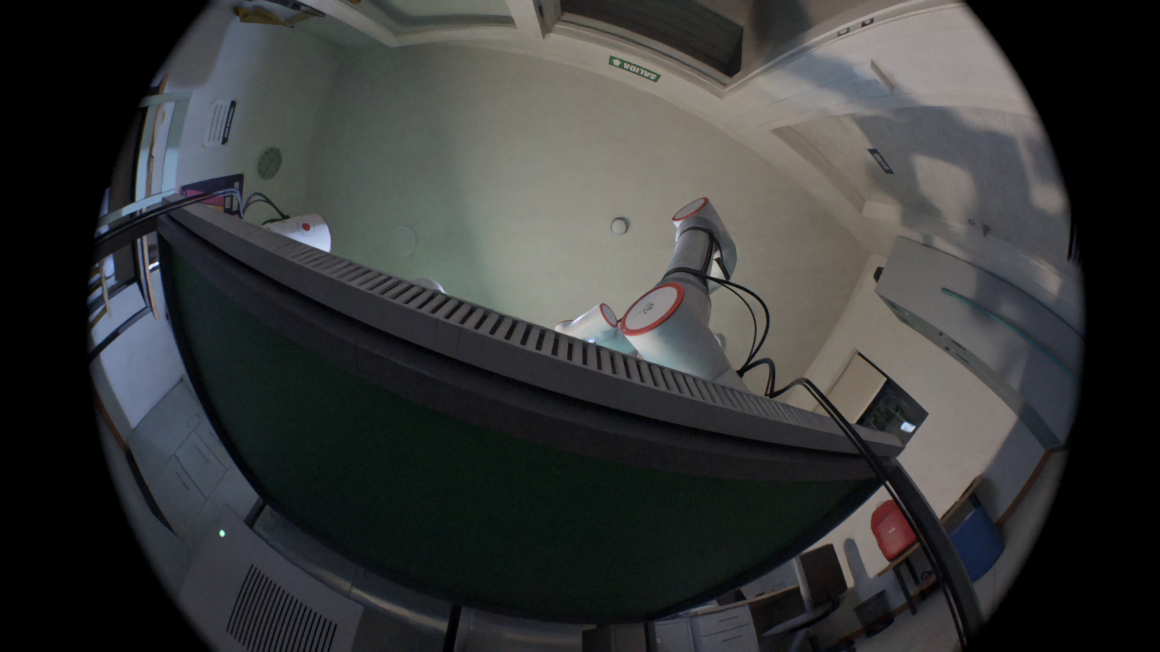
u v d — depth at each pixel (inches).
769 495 14.04
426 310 7.87
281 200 50.77
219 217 5.89
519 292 76.94
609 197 66.51
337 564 24.87
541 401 8.81
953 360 32.86
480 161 61.73
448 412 8.45
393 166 60.15
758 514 15.20
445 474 12.32
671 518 14.25
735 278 75.24
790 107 33.10
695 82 42.30
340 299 7.35
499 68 50.78
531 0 24.34
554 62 50.80
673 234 70.36
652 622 32.12
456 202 65.97
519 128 58.53
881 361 59.58
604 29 37.35
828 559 38.84
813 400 83.88
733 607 39.55
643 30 45.54
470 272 74.23
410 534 16.92
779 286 76.03
